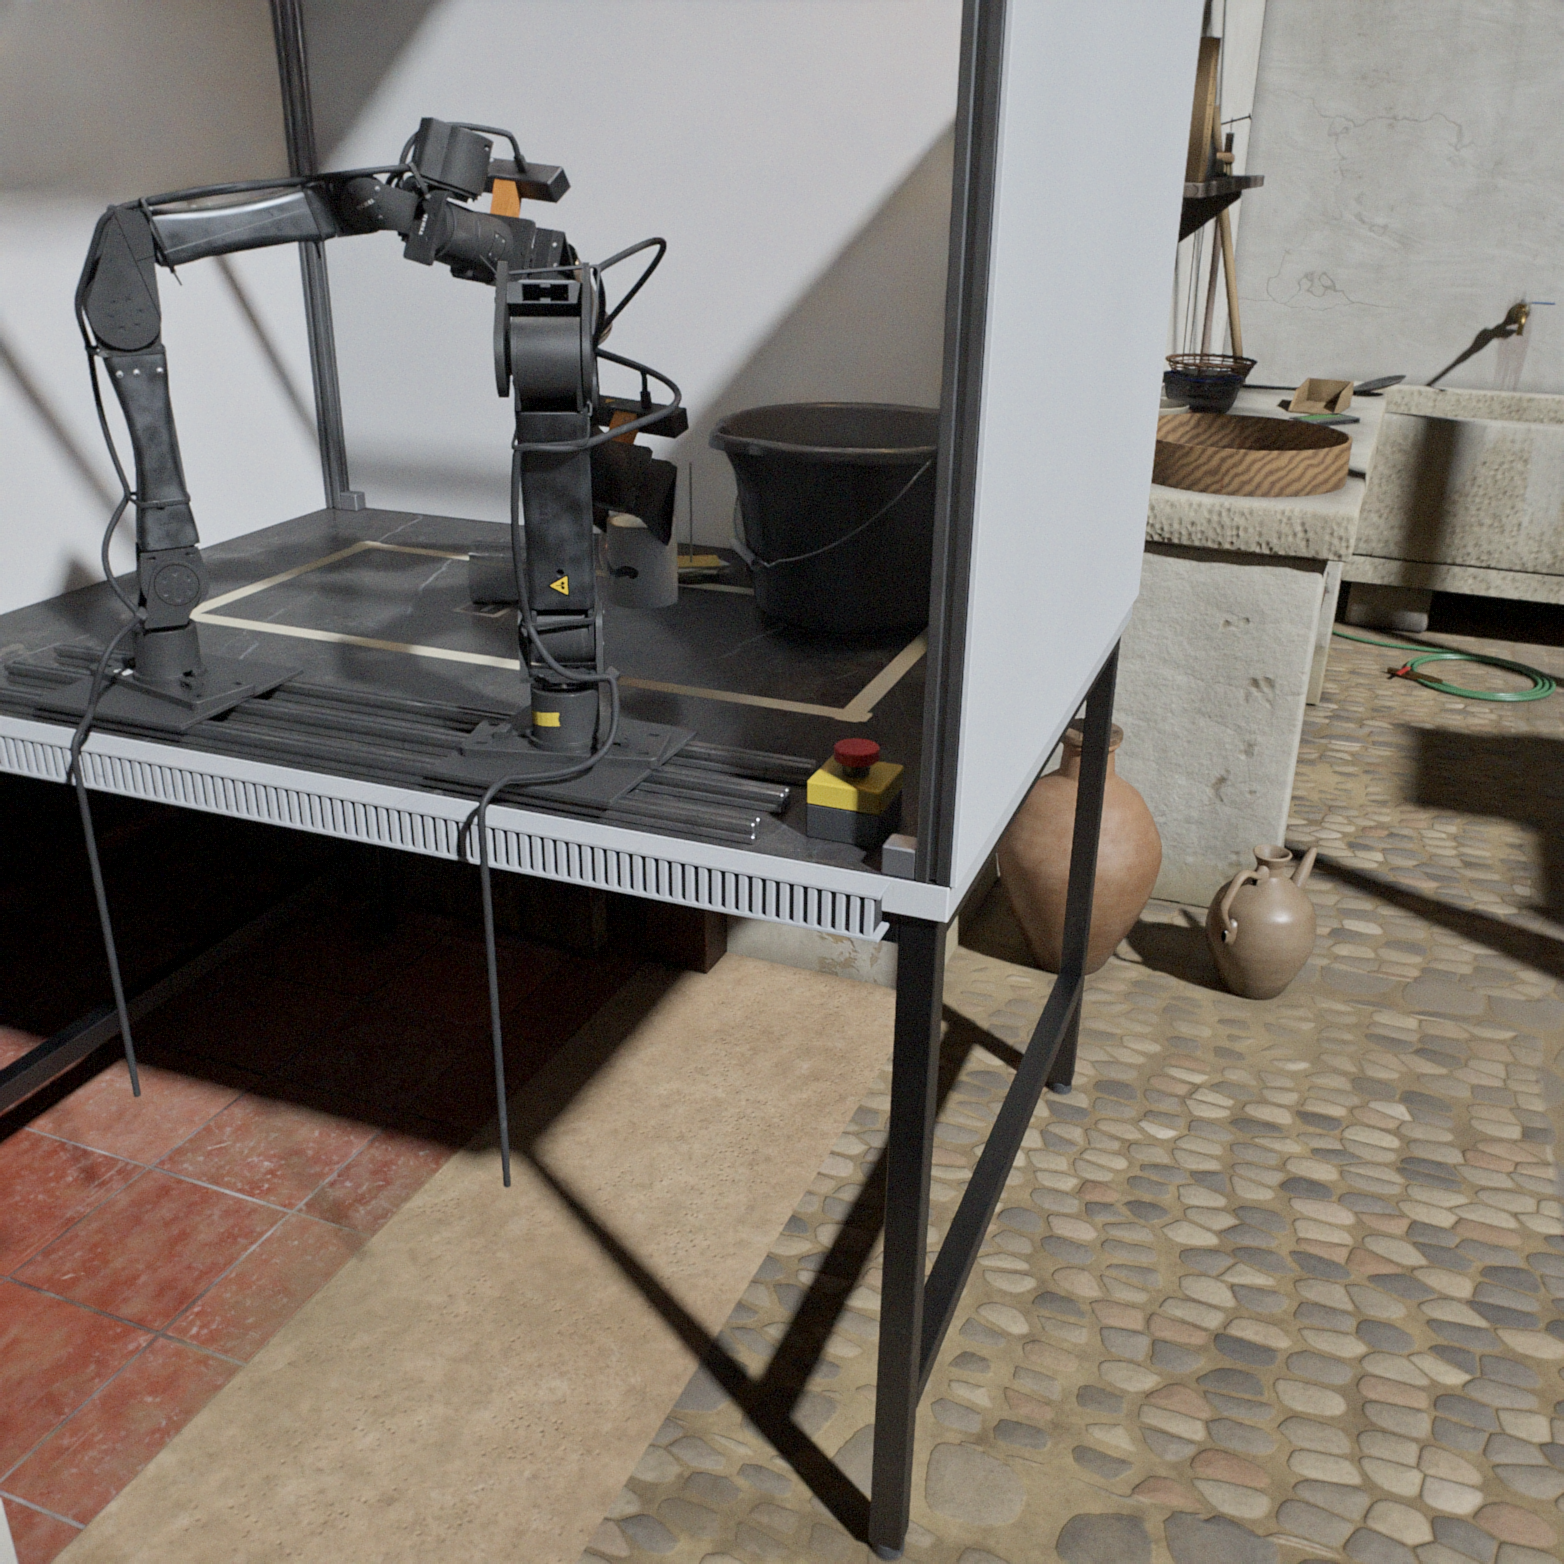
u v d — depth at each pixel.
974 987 2.646
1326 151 4.826
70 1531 1.592
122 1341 1.842
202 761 1.472
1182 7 1.637
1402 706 4.020
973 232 1.052
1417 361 4.945
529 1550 1.579
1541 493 4.301
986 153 1.023
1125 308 1.590
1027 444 1.233
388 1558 1.567
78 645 1.722
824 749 1.519
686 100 2.039
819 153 2.001
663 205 2.103
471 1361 1.821
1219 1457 1.705
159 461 1.479
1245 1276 1.979
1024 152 1.071
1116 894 2.537
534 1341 1.852
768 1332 1.873
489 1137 2.228
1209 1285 1.962
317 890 2.525
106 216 1.396
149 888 2.943
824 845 1.312
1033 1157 2.205
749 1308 1.911
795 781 1.433
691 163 2.067
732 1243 2.023
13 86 1.795
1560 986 2.676
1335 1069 2.423
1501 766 3.638
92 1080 2.346
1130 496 1.842
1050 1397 1.783
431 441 2.377
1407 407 4.921
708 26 1.993
